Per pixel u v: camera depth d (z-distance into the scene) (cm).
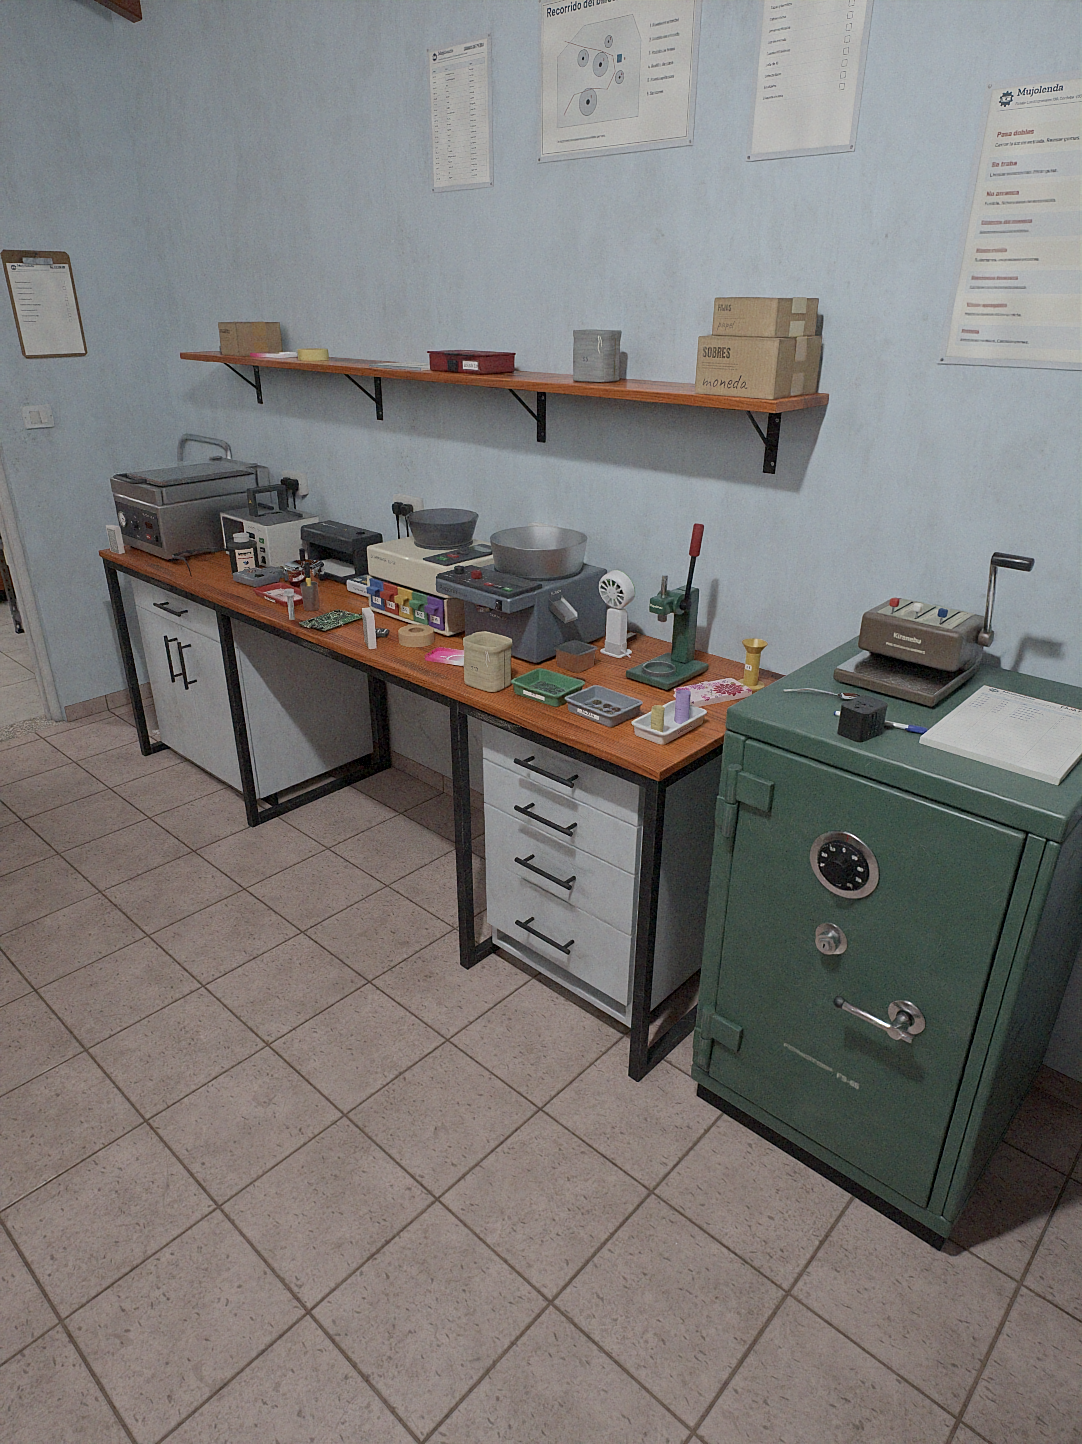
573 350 210.4
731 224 191.7
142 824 305.9
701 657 226.1
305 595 255.7
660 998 220.4
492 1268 166.7
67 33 310.5
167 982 235.7
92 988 233.6
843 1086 169.9
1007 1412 145.3
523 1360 152.3
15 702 396.9
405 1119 196.8
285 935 253.2
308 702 313.0
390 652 228.5
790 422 196.3
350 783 330.6
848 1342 155.1
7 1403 146.0
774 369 174.2
